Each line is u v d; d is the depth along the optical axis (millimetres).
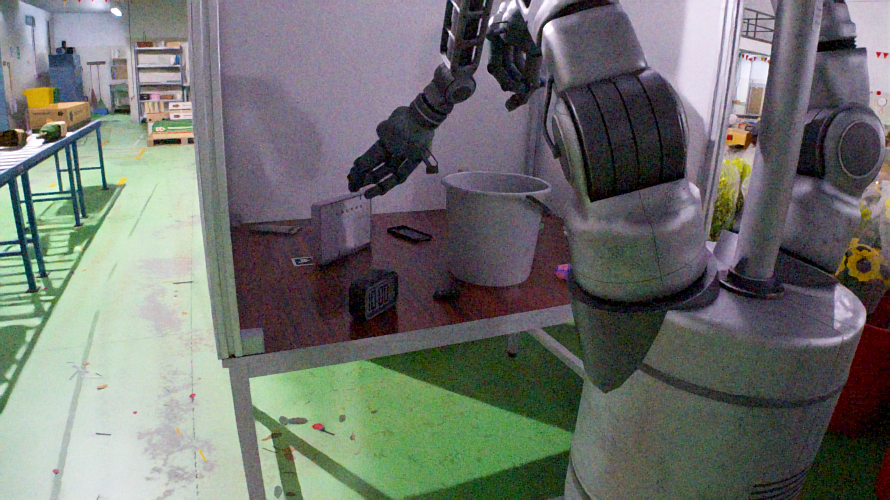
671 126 497
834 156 625
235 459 1585
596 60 539
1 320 2283
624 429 623
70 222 3899
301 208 1761
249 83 1569
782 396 511
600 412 667
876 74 13707
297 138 1684
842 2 636
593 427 685
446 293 1197
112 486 1403
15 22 9841
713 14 1235
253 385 1990
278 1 1528
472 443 1739
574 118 522
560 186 1932
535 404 1970
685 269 551
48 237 3520
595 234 552
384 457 1651
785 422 523
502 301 1196
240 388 935
